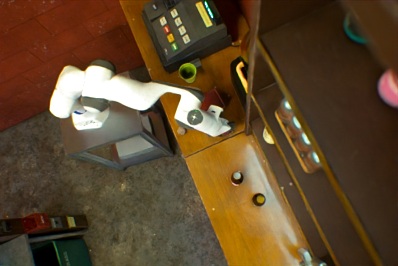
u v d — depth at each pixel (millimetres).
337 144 604
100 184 2639
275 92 1005
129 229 2520
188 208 2491
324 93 629
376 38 246
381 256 551
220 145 1632
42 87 2524
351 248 874
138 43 1837
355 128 606
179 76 1752
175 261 2415
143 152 2464
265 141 1334
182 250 2426
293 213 1251
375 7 232
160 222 2498
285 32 670
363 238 571
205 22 1591
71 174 2695
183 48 1606
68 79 1227
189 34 1600
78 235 2568
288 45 663
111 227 2544
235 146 1620
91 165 2688
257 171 1576
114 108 1809
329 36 655
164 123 2679
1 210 2713
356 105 615
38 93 2576
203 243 2416
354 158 594
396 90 545
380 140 594
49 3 1814
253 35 691
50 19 1924
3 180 2774
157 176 2585
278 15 631
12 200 2719
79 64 2444
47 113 2861
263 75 908
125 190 2596
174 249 2436
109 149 2697
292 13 646
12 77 2269
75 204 2631
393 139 591
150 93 1243
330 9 668
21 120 2851
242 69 1488
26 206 2689
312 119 621
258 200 1321
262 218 1523
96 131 1793
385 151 589
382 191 574
